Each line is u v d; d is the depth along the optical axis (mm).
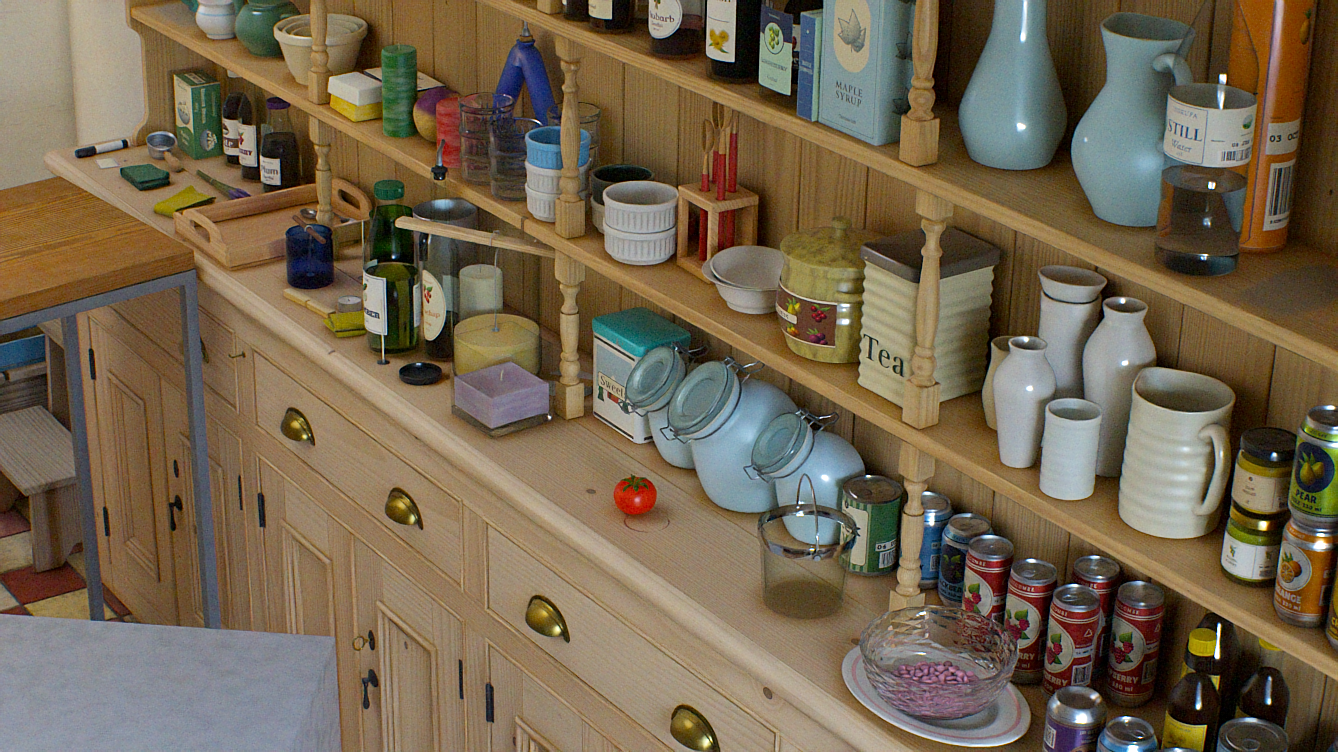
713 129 3173
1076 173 2499
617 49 3080
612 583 3173
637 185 3320
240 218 4217
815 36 2753
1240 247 2427
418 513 3603
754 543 3141
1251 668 2662
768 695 2922
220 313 4070
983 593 2832
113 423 4643
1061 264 2775
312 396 3831
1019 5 2589
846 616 2966
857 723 2744
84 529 4625
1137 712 2765
